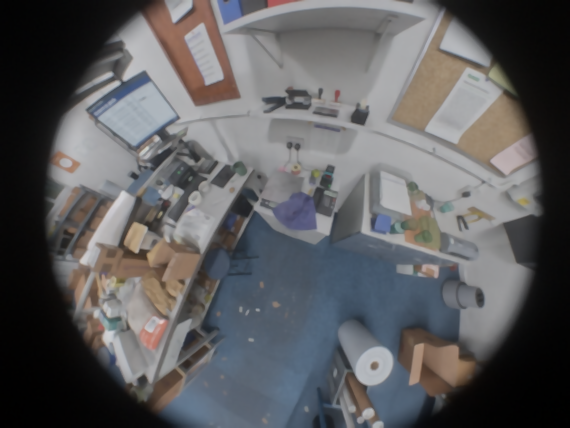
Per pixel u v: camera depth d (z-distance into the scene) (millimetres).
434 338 544
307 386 643
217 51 345
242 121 781
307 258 1328
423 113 330
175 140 612
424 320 801
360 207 752
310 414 467
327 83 417
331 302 1078
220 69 434
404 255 732
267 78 464
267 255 1369
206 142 1166
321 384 645
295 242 1426
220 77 473
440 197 636
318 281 1198
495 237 531
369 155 680
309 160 947
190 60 381
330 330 935
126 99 289
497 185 295
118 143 1763
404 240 552
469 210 539
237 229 1257
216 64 408
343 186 1073
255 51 348
